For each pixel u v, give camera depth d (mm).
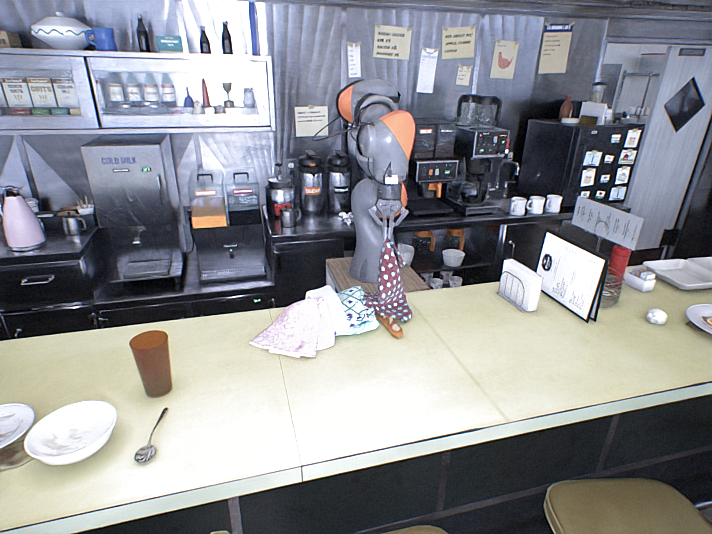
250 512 1265
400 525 1468
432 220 2581
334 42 2574
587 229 1603
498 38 2821
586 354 1299
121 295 2274
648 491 1207
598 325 1449
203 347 1302
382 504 1406
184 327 1401
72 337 1342
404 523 1469
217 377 1177
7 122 2015
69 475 892
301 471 924
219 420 1034
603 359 1277
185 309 2331
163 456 937
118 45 2308
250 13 2196
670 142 3568
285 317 1379
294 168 2797
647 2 2484
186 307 2328
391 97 1598
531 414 1067
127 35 2301
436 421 1040
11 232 2020
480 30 2765
